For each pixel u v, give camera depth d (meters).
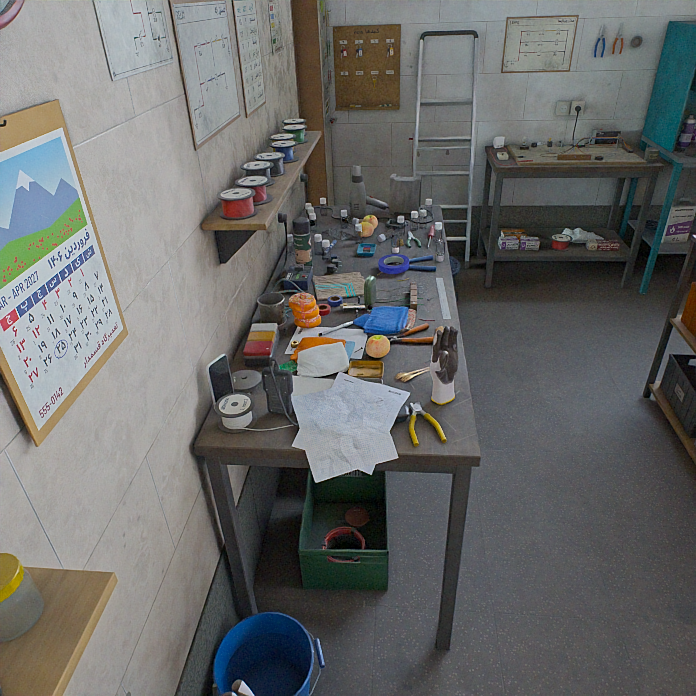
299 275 2.063
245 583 1.680
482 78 3.685
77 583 0.667
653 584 1.943
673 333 3.312
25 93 0.752
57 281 0.806
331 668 1.739
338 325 1.831
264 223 1.406
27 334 0.743
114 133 0.988
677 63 3.291
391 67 3.683
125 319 1.042
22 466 0.761
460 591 1.947
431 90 3.751
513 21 3.490
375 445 1.328
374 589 1.955
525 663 1.732
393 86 3.744
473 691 1.668
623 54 3.538
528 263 4.207
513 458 2.484
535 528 2.161
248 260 1.876
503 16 3.485
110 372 0.991
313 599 1.940
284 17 2.360
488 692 1.664
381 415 1.399
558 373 3.012
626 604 1.884
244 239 1.539
